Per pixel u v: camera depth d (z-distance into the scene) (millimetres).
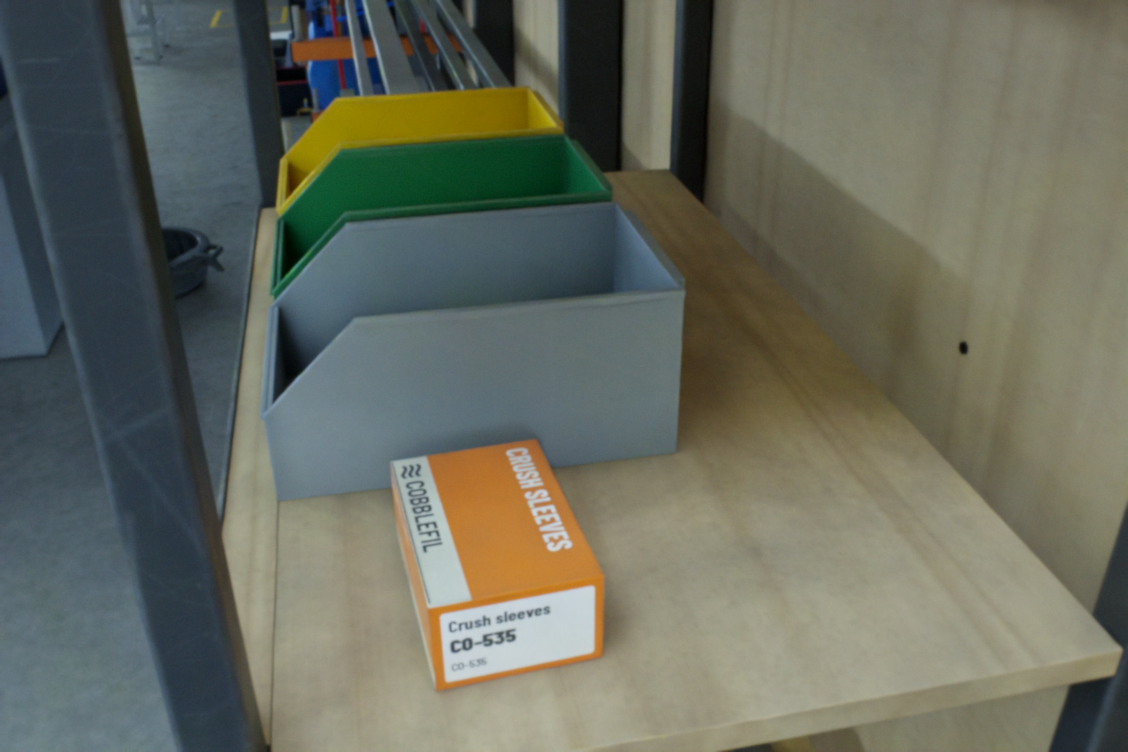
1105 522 552
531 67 2081
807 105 862
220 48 7876
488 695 478
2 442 3029
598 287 754
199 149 5572
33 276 3428
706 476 631
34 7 274
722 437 669
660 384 628
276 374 664
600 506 606
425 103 1007
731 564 559
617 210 723
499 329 589
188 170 5256
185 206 4787
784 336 792
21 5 273
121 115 294
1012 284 614
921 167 699
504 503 524
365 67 1863
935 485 620
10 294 3374
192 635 380
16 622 2356
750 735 469
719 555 566
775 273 969
